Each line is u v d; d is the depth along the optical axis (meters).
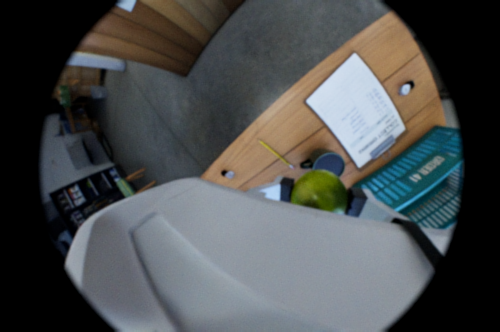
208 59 0.961
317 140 0.331
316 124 0.313
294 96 0.300
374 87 0.214
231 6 0.617
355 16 0.447
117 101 1.636
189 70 1.046
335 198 0.059
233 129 1.216
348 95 0.249
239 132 1.211
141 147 1.890
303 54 0.745
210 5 0.527
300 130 0.335
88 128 2.364
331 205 0.058
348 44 0.192
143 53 0.555
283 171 0.406
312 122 0.315
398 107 0.207
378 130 0.254
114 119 1.906
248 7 0.644
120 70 1.217
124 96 1.516
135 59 0.546
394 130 0.234
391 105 0.212
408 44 0.118
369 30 0.151
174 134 1.487
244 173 0.458
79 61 0.572
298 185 0.076
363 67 0.203
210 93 1.115
